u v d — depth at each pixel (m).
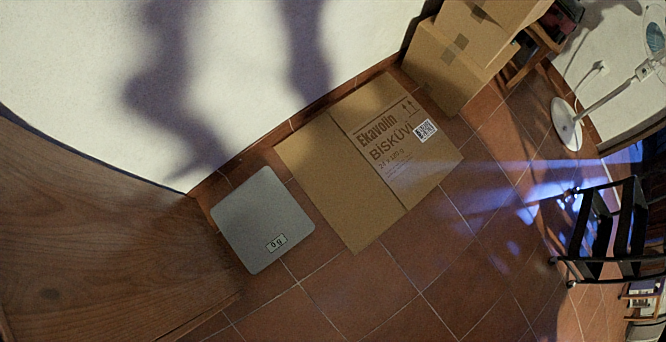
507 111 1.018
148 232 0.458
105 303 0.218
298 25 0.533
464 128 0.986
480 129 0.986
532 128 0.994
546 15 0.608
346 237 0.856
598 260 0.487
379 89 1.020
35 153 0.200
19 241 0.114
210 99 0.551
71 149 0.317
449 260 0.830
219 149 0.765
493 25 0.566
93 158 0.385
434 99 1.009
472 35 0.665
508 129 0.989
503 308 0.752
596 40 0.643
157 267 0.409
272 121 0.854
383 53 0.945
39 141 0.217
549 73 1.117
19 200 0.139
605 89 0.739
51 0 0.116
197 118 0.572
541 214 0.865
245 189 0.882
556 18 0.570
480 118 1.002
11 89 0.128
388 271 0.826
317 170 0.924
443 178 0.910
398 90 1.020
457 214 0.880
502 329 0.721
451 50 0.746
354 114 0.985
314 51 0.665
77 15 0.171
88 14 0.186
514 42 0.770
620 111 0.677
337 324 0.770
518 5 0.417
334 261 0.839
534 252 0.815
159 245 0.470
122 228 0.372
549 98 1.059
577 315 0.673
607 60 0.632
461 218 0.875
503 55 0.757
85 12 0.179
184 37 0.360
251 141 0.870
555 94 1.072
